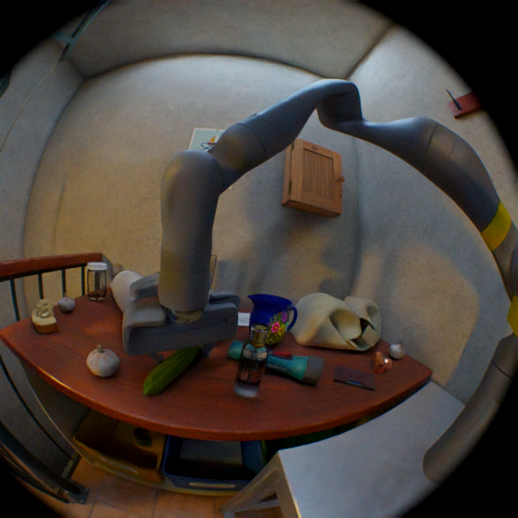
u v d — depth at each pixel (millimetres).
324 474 84
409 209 384
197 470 387
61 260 396
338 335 389
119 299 330
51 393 242
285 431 164
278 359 294
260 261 689
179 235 195
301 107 154
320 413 188
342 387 244
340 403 202
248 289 700
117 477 251
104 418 462
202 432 156
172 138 600
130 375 226
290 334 492
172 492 273
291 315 533
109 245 645
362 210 660
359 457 92
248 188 650
